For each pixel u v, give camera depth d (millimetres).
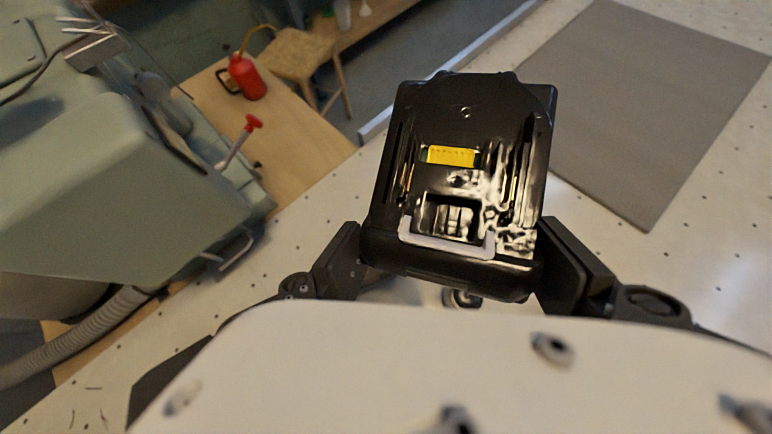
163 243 272
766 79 501
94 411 352
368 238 92
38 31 270
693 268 368
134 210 226
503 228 83
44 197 177
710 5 606
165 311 402
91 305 393
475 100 104
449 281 89
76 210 194
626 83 517
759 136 449
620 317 53
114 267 250
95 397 359
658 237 390
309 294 75
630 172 434
